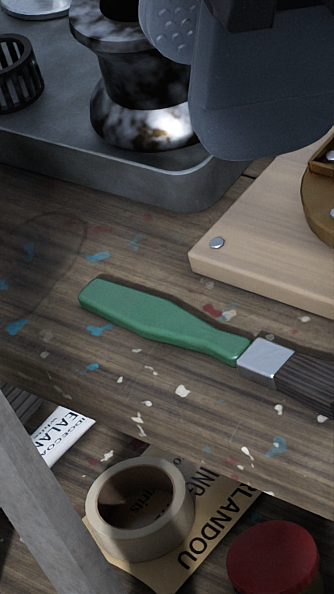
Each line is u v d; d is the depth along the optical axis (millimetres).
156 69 1137
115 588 1332
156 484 1636
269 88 394
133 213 1130
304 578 1413
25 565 1624
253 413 971
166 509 1572
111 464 1696
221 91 389
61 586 1355
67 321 1066
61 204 1155
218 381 996
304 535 1445
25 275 1109
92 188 1160
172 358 1020
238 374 997
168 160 1157
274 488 962
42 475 1265
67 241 1124
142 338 1039
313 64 392
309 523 1582
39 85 1248
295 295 1016
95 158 1117
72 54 1281
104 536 1572
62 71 1267
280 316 1025
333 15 355
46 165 1164
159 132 1157
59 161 1149
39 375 1052
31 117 1232
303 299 1014
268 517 1599
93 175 1137
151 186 1105
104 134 1182
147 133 1160
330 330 1006
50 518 1276
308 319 1017
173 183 1086
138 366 1021
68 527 1290
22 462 1250
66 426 1722
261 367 977
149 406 995
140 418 1006
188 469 1652
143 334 1031
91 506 1599
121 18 1182
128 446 1709
